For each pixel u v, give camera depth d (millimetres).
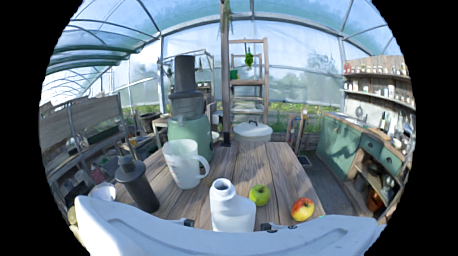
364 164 698
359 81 957
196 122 410
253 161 494
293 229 53
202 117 449
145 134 1787
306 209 182
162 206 254
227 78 576
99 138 798
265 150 581
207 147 459
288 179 360
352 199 616
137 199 191
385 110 445
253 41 1032
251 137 877
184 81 391
